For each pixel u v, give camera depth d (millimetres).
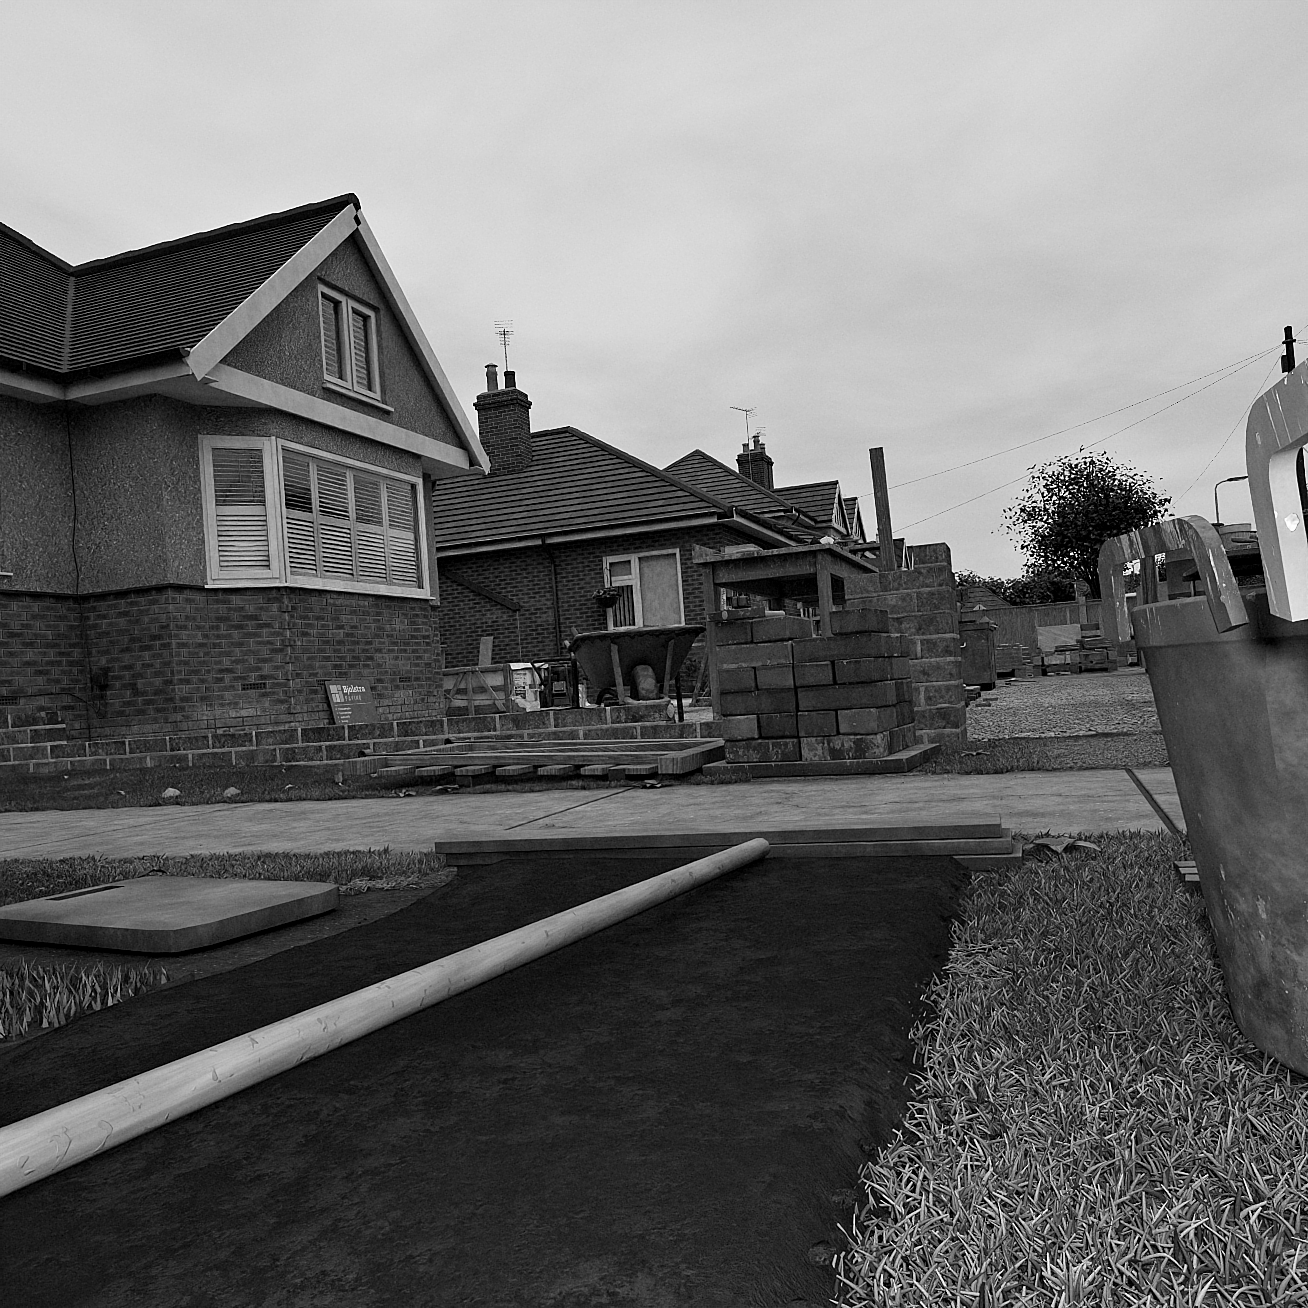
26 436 8763
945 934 1035
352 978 956
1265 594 604
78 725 9047
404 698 11184
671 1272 436
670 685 18836
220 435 9345
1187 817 733
